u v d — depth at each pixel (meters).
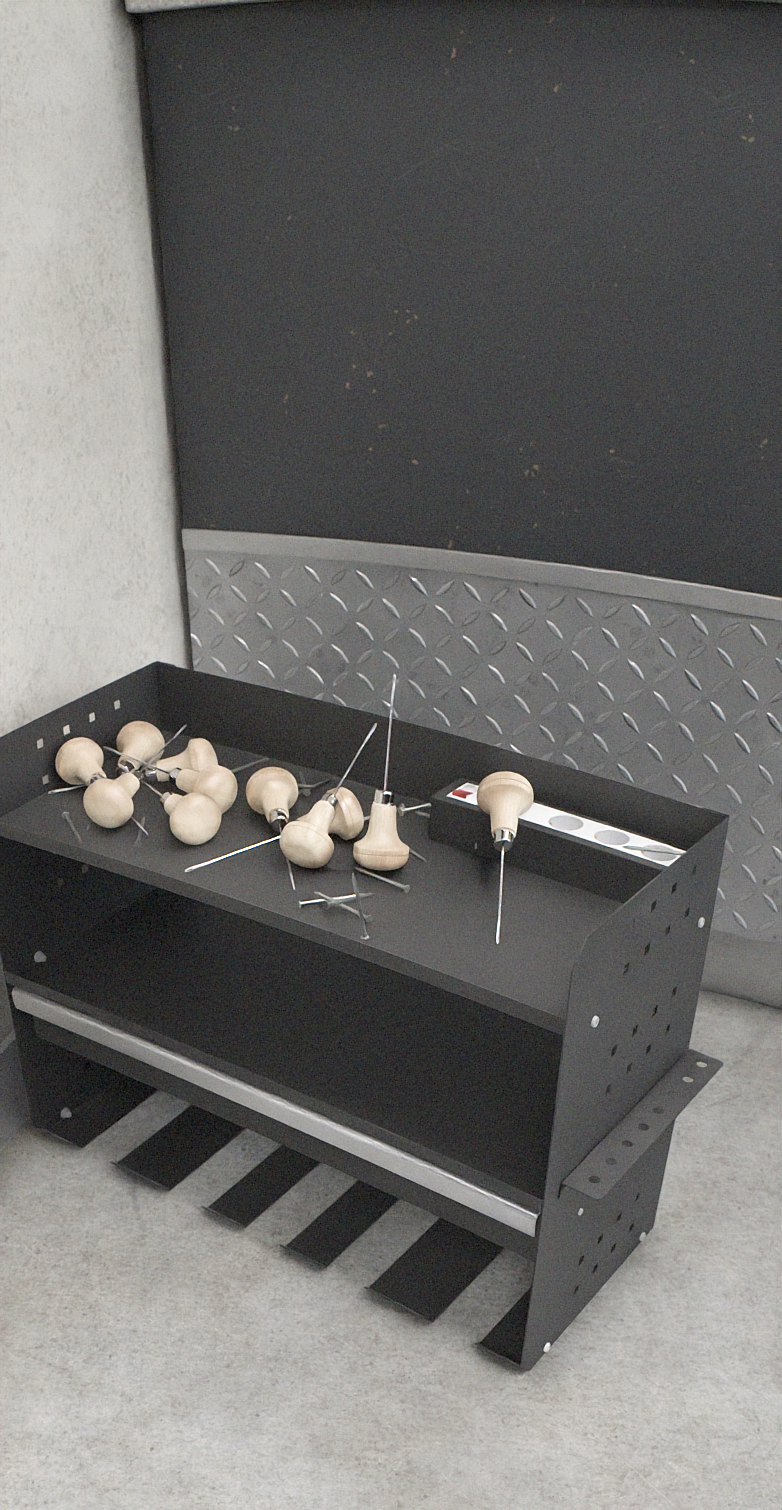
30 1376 1.147
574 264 0.934
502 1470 1.054
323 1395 1.113
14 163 0.866
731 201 0.849
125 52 0.912
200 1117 1.342
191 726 1.172
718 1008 1.415
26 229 0.909
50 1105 1.334
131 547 1.206
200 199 1.002
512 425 1.057
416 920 0.957
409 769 1.061
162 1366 1.144
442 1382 1.113
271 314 1.061
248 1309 1.178
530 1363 1.107
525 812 0.969
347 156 0.932
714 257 0.887
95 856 1.029
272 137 0.940
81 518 1.120
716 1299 1.150
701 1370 1.103
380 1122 1.047
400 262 0.986
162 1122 1.344
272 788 1.042
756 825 1.234
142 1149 1.318
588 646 1.179
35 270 0.938
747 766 1.196
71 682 1.198
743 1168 1.253
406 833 1.040
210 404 1.146
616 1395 1.092
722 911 1.315
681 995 0.997
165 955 1.216
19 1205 1.282
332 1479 1.060
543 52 0.816
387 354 1.052
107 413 1.095
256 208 0.992
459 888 0.982
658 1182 1.161
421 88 0.869
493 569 1.159
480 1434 1.077
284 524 1.210
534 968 0.910
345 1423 1.093
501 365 1.022
